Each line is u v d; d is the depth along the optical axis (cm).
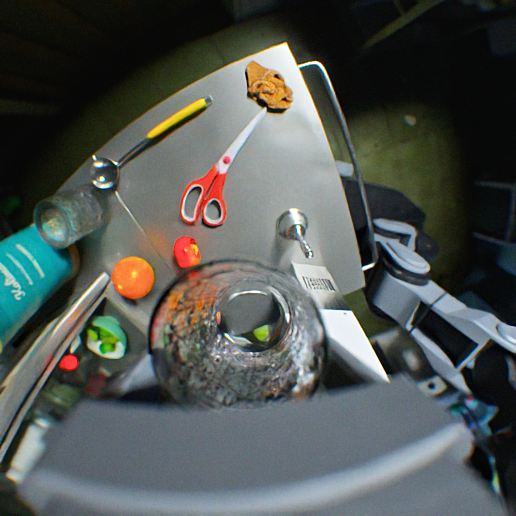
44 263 25.5
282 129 26.8
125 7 33.6
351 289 43.2
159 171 28.7
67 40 32.9
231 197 31.9
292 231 30.7
